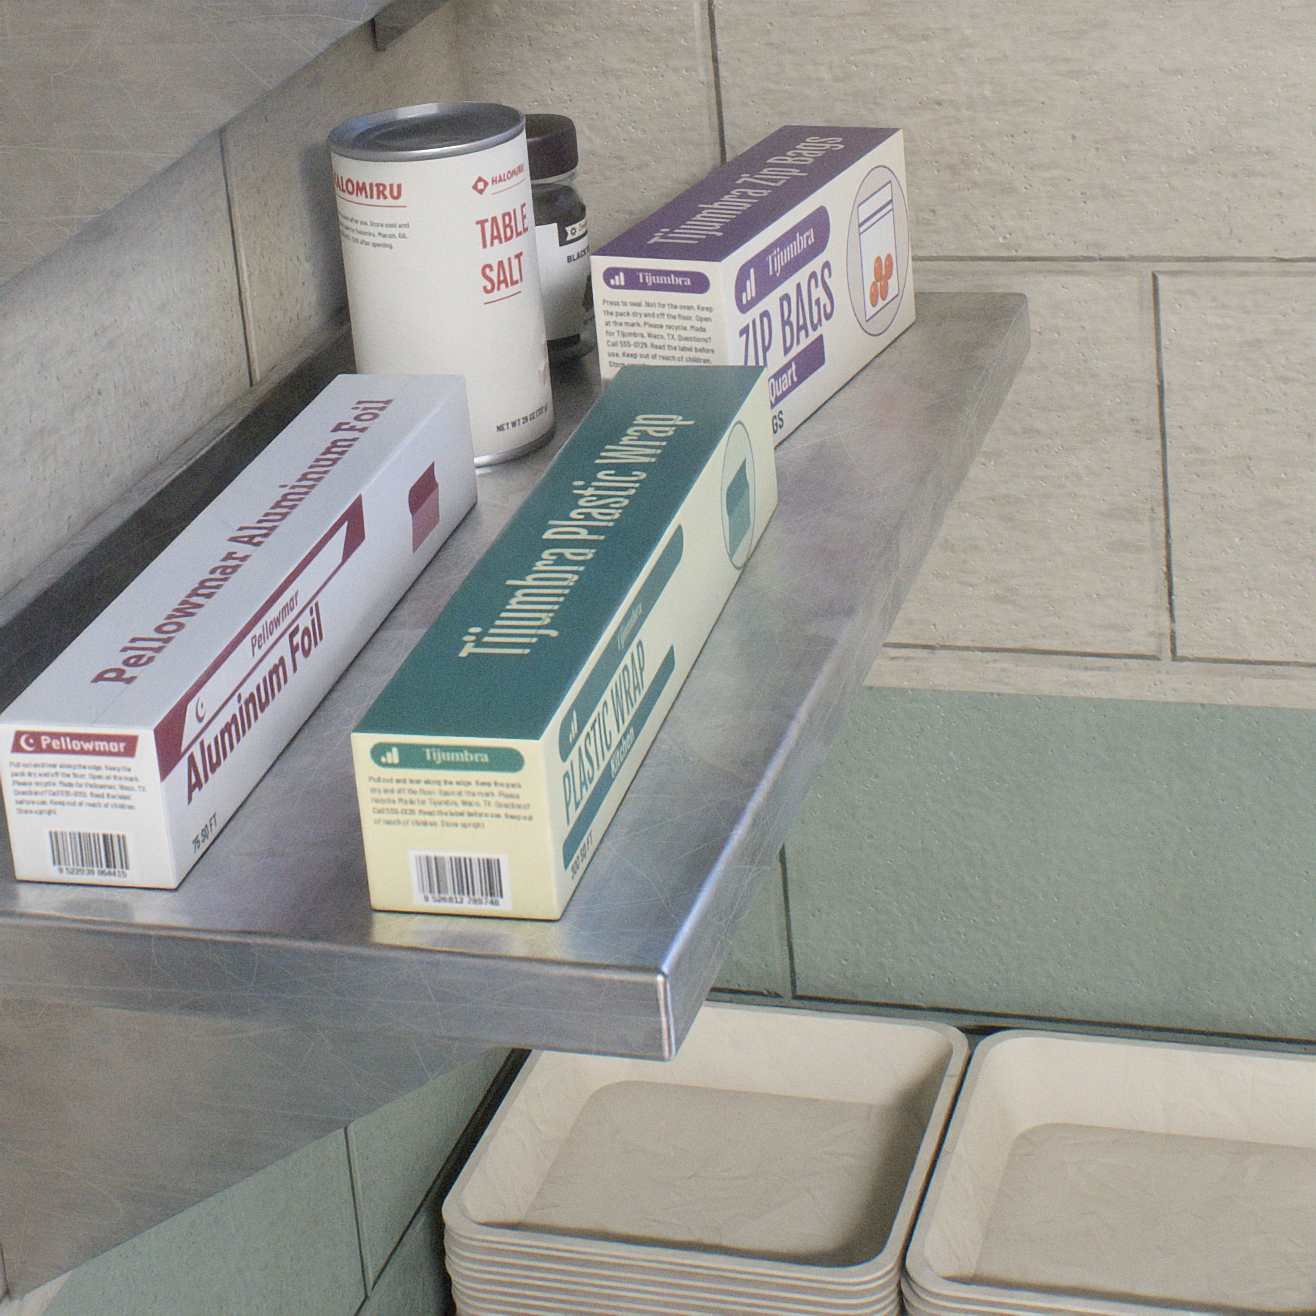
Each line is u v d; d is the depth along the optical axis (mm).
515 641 928
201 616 983
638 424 1108
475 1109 1500
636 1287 1346
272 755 992
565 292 1357
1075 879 1505
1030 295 1434
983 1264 1371
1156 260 1409
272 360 1280
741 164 1319
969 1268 1363
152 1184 1018
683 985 854
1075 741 1486
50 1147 1029
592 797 909
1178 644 1455
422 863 881
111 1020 1006
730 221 1235
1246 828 1468
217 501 1084
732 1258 1332
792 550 1126
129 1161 1019
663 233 1226
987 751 1503
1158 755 1473
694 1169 1465
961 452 1245
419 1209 1426
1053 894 1511
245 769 969
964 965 1538
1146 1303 1332
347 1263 1343
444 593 1119
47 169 928
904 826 1529
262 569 1018
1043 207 1420
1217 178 1389
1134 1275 1352
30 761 918
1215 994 1496
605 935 862
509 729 867
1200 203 1395
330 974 876
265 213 1275
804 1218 1418
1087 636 1469
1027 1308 1286
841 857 1545
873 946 1553
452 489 1177
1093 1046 1470
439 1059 966
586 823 902
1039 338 1438
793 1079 1519
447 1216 1384
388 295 1234
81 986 908
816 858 1550
